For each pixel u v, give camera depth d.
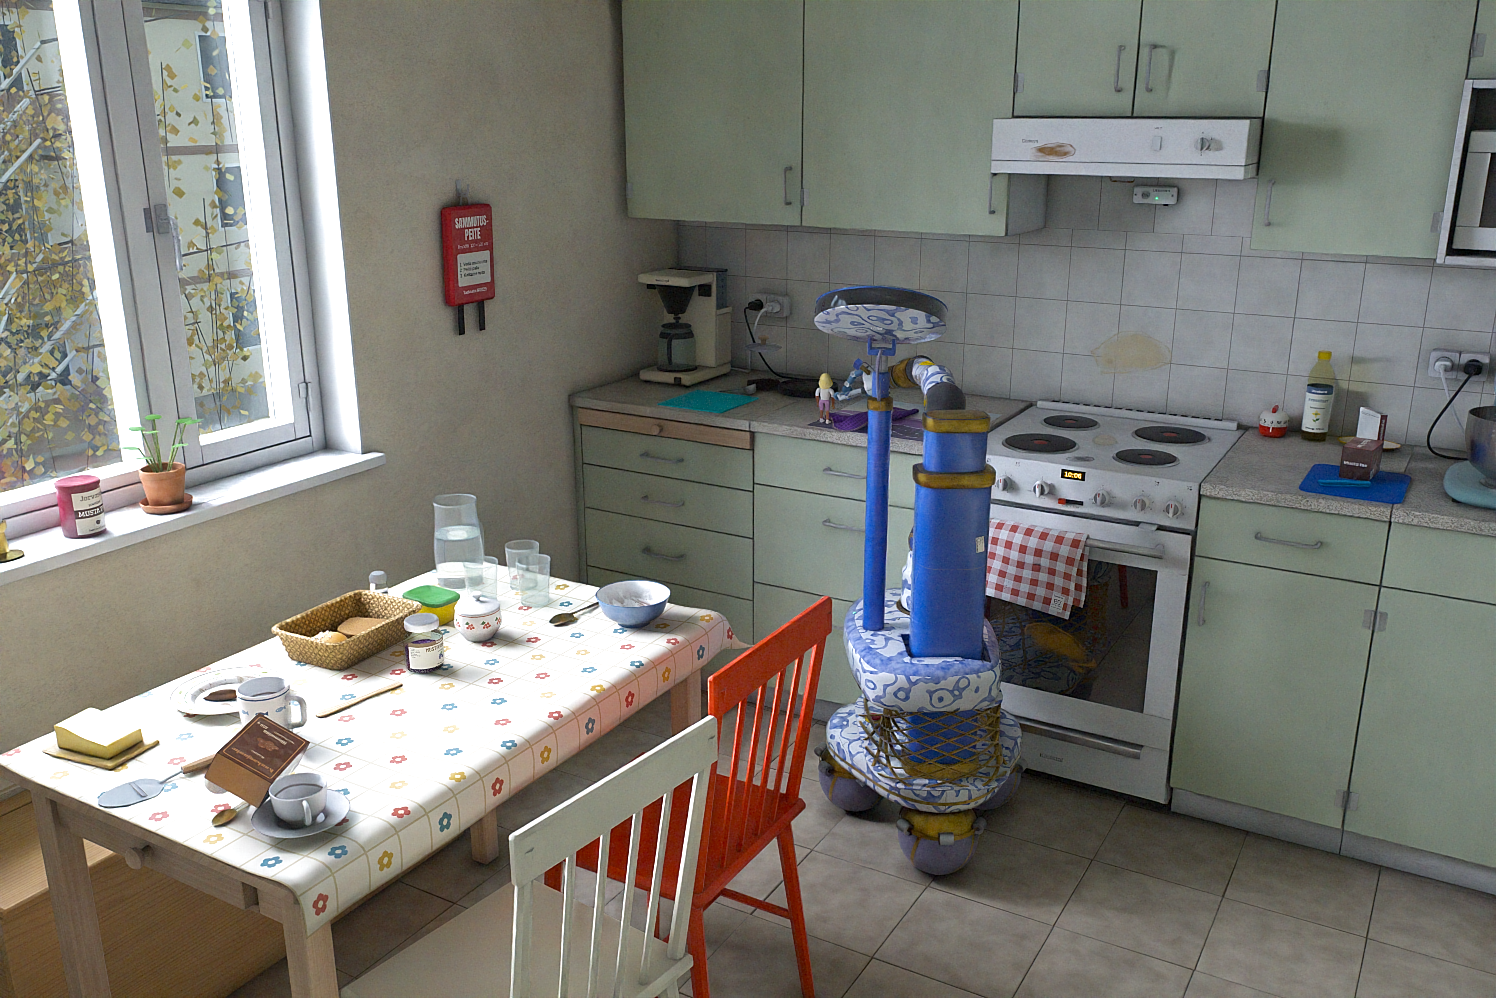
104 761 2.020
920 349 3.890
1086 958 2.733
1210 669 3.084
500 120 3.411
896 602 3.139
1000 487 3.197
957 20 3.253
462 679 2.322
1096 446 3.300
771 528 3.617
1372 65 2.822
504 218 3.482
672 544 3.811
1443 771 2.875
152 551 2.697
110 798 1.924
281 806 1.809
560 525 3.907
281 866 1.749
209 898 2.540
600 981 1.969
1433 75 2.770
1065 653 3.254
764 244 4.065
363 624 2.499
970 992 2.631
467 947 2.049
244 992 2.631
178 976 2.503
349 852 1.785
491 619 2.467
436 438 3.383
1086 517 3.168
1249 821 3.200
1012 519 3.232
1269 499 2.892
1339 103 2.873
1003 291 3.712
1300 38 2.879
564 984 1.771
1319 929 2.828
